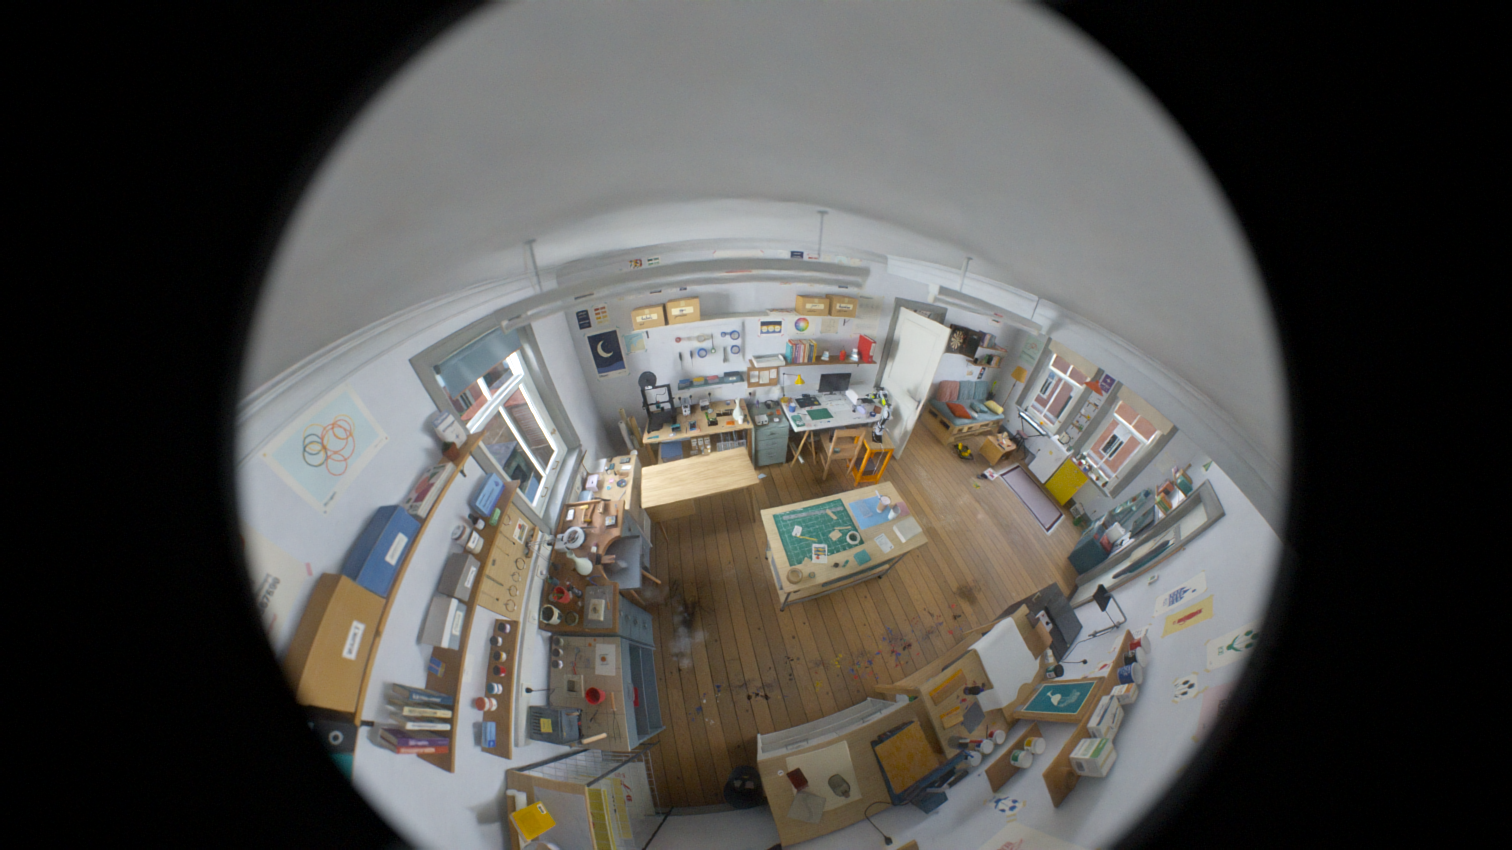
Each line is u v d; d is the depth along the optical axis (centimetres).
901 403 336.9
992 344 339.6
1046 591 130.0
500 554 97.0
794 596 206.3
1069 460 264.4
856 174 23.3
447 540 63.3
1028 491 311.7
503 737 37.2
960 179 15.2
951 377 399.2
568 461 210.6
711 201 45.2
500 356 118.3
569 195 21.8
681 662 174.0
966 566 234.0
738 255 212.9
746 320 265.2
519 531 119.3
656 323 221.6
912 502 308.6
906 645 180.8
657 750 111.9
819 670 172.3
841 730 96.6
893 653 176.9
